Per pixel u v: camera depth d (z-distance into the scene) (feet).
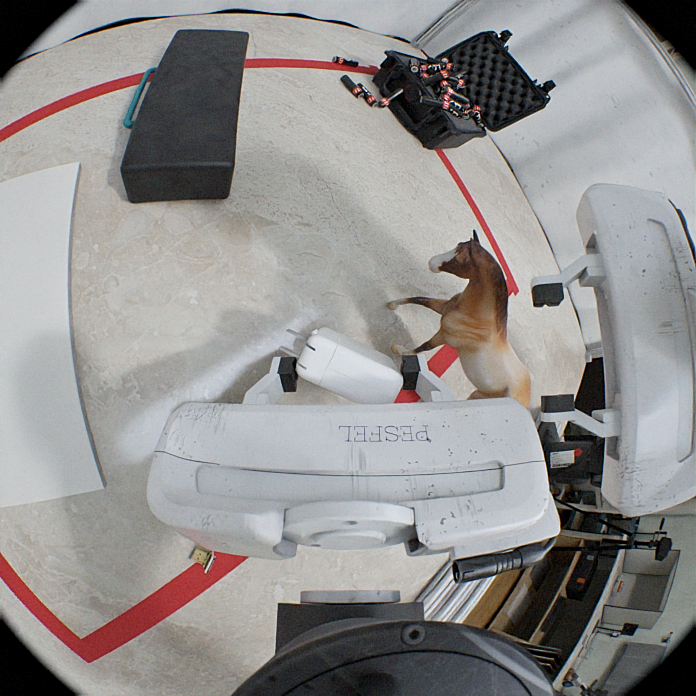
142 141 0.549
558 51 1.186
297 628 0.241
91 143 0.591
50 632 0.284
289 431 0.470
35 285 0.480
